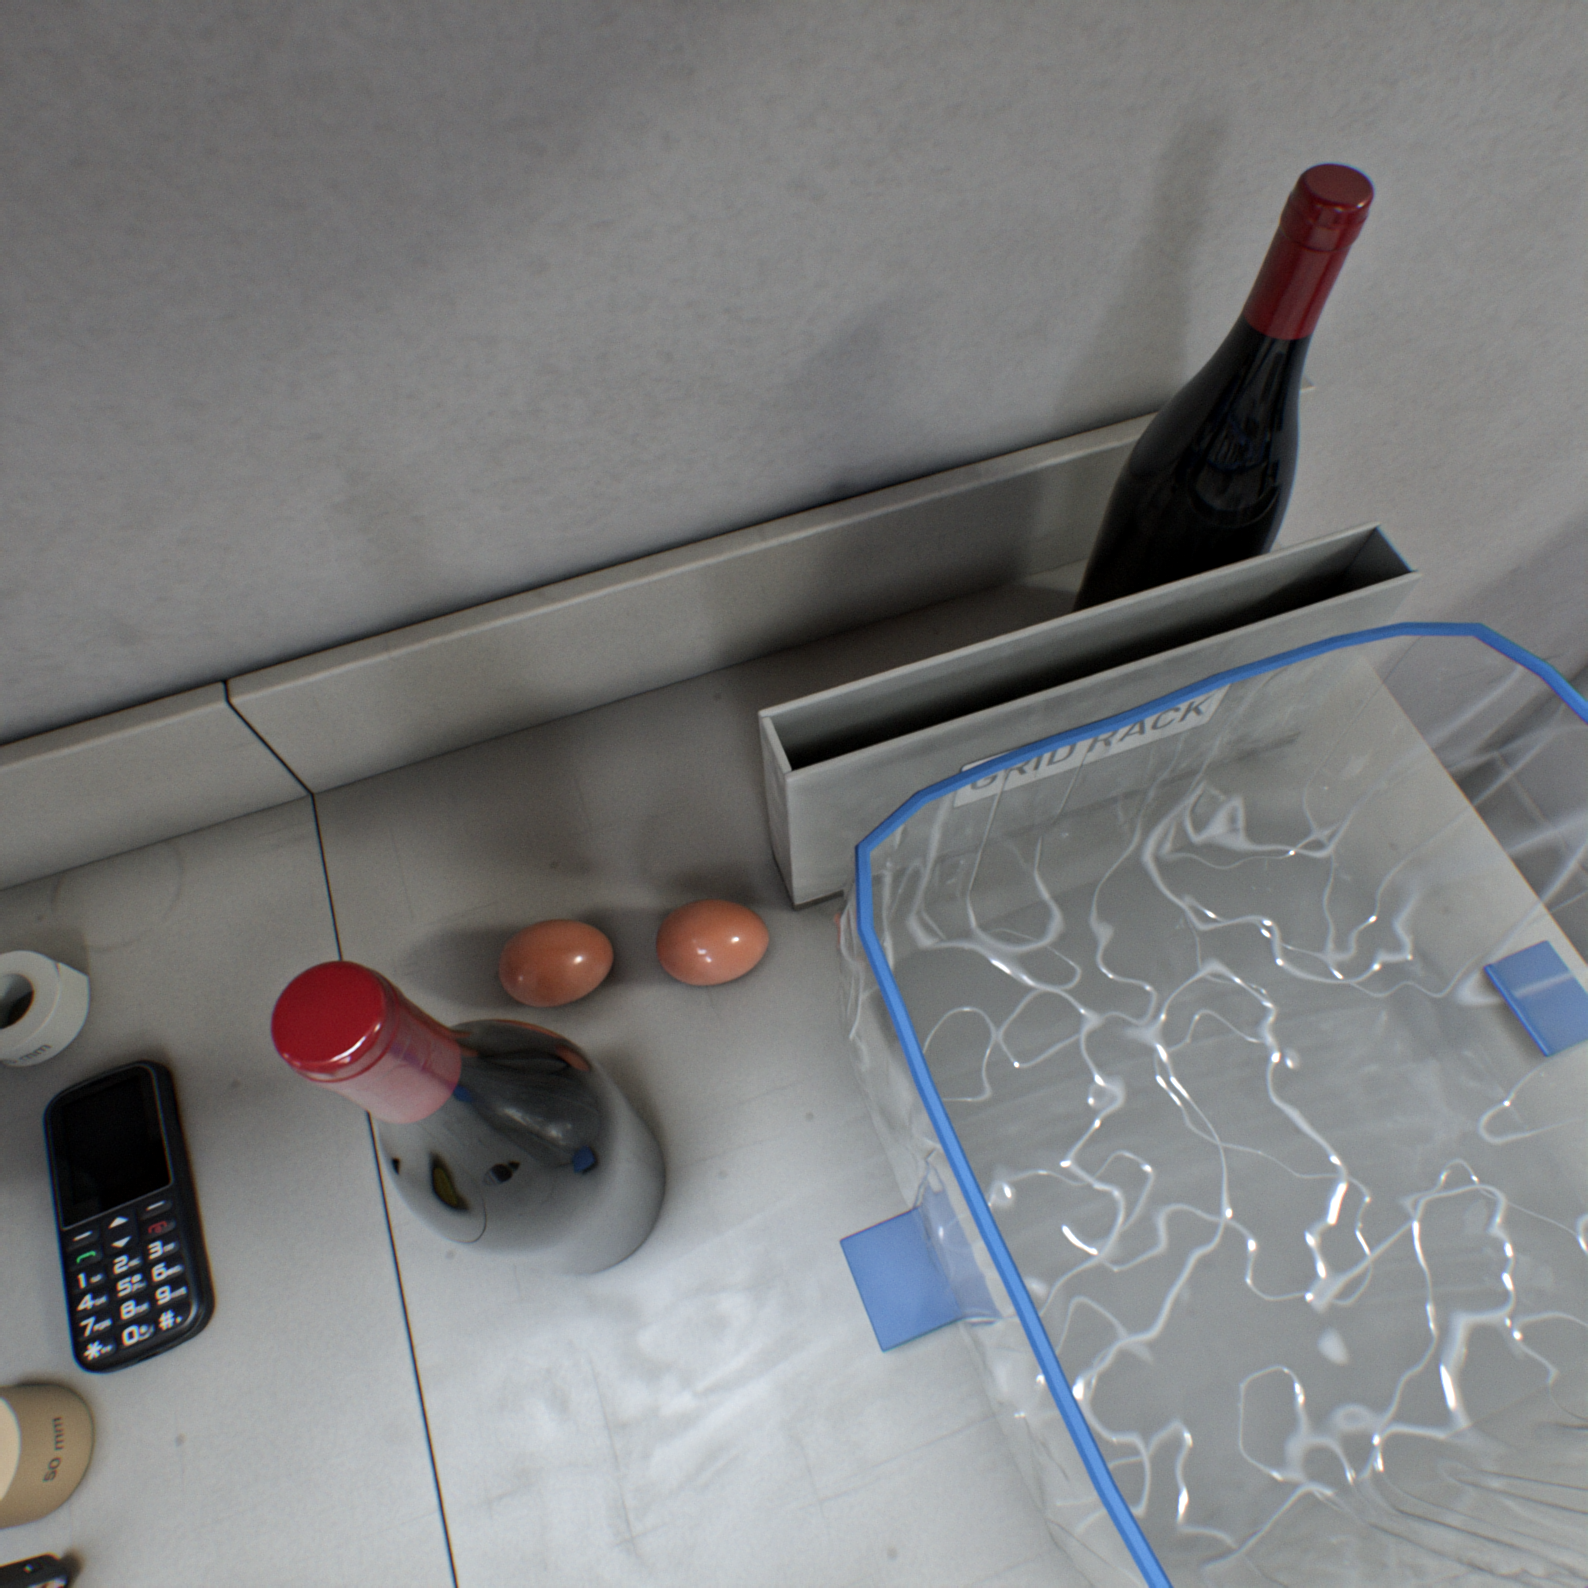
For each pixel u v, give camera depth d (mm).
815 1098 527
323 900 580
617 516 534
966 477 576
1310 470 713
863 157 413
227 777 569
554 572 552
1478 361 671
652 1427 463
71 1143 513
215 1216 507
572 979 523
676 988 554
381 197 365
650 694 636
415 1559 443
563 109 361
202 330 383
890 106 399
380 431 445
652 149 383
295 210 359
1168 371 580
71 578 453
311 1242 501
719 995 552
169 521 446
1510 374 696
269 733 550
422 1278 493
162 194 341
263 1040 545
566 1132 349
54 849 570
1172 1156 510
